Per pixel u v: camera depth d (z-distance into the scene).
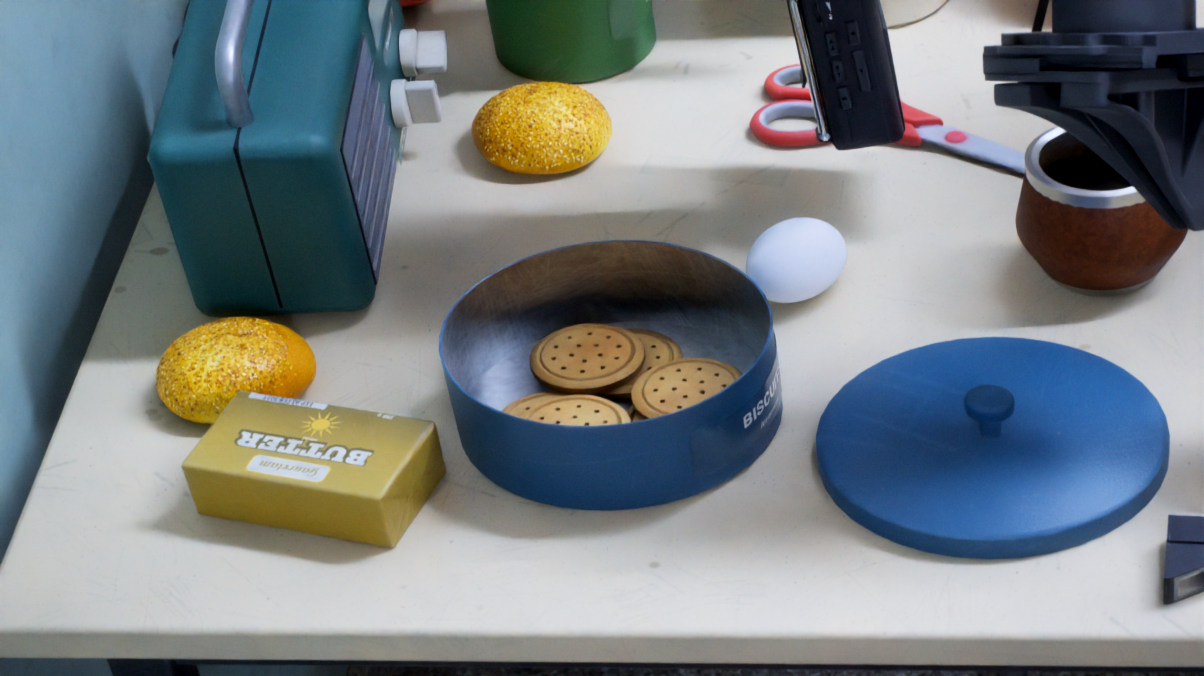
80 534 1.410
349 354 1.498
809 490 1.382
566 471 1.367
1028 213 1.447
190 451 1.450
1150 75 1.223
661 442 1.353
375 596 1.355
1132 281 1.458
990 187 1.555
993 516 1.334
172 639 1.355
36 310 1.544
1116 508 1.332
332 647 1.348
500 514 1.391
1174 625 1.289
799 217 1.551
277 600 1.360
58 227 1.579
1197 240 1.502
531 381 1.460
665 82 1.663
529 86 1.616
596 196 1.584
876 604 1.318
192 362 1.454
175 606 1.363
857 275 1.507
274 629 1.345
